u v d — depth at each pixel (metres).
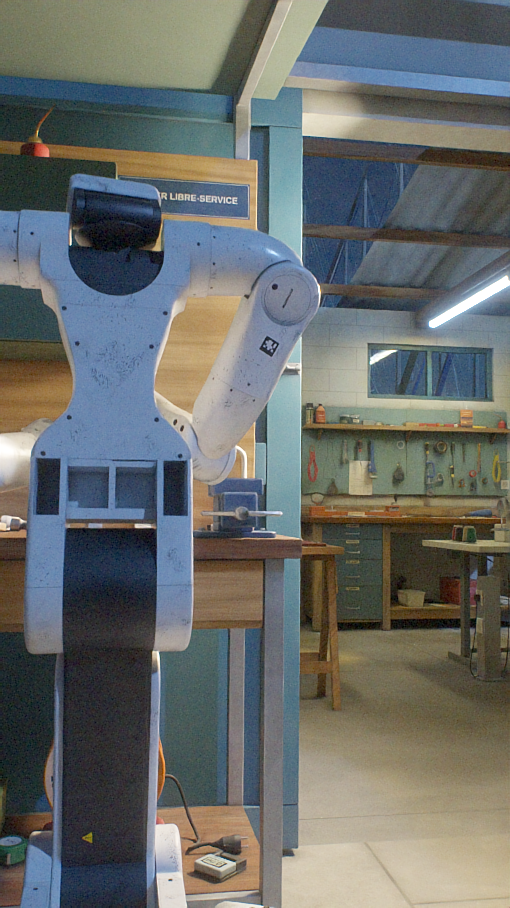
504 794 2.845
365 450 7.392
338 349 7.443
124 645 1.018
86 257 1.104
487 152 5.504
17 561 1.602
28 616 0.973
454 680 4.750
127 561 1.003
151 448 1.054
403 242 6.397
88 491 1.078
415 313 7.582
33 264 1.084
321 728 3.682
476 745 3.437
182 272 1.103
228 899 1.644
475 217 6.281
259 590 1.674
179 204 2.277
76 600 0.980
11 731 2.238
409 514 7.230
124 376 1.064
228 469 1.235
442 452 7.429
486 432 7.508
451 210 6.157
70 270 1.077
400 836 2.471
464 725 3.756
